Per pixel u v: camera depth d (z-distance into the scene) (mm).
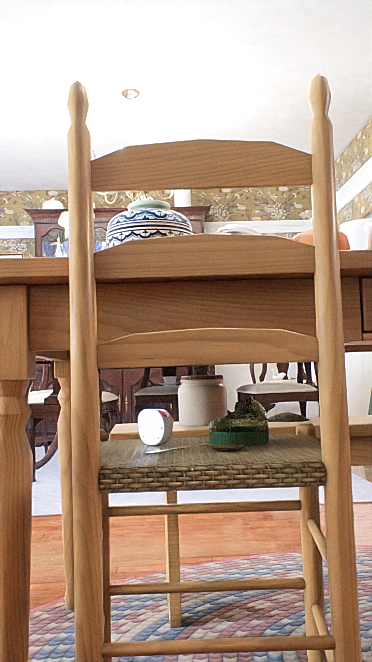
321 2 3124
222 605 1573
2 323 939
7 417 935
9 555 923
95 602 815
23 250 5994
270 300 971
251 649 819
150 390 4100
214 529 2351
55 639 1408
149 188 861
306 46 3533
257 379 6007
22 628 929
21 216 6014
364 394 4853
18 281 925
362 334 974
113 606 1591
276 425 1510
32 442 3507
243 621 1470
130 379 5364
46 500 2974
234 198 6115
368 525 2347
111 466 847
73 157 853
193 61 3653
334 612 821
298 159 865
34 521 2585
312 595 1158
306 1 3111
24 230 5950
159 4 3091
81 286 839
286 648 820
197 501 2829
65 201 6042
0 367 935
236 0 3080
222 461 859
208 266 855
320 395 845
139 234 989
